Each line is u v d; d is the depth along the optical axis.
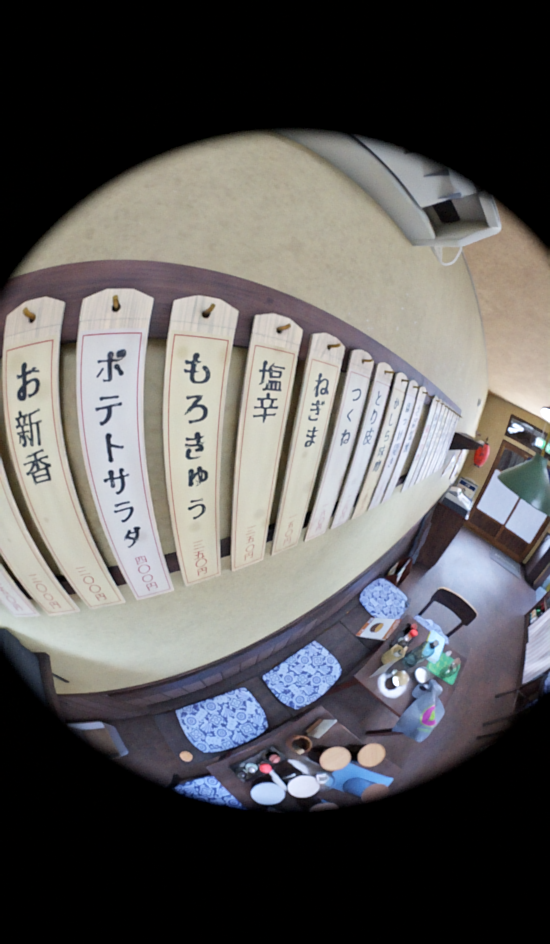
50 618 0.148
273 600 0.563
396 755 0.439
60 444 0.117
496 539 2.947
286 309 0.203
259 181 0.093
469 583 2.117
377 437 0.491
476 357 1.032
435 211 0.142
